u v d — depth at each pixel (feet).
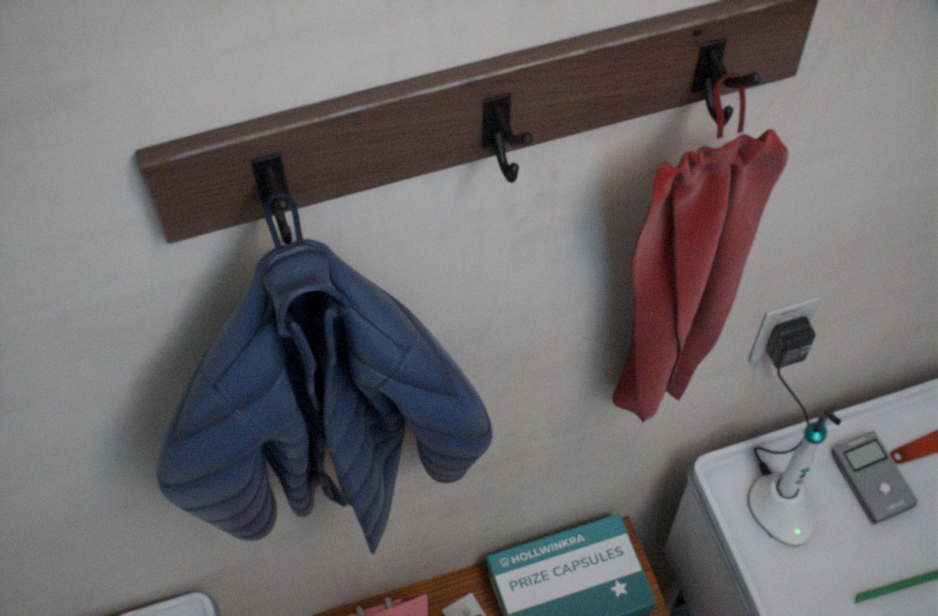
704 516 5.459
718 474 5.522
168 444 3.532
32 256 3.224
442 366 3.540
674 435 5.613
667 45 3.255
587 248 4.071
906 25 3.618
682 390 4.864
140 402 3.968
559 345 4.557
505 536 5.971
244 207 3.247
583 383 4.879
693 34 3.251
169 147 3.022
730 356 5.113
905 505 5.357
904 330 5.483
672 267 3.861
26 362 3.595
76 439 4.026
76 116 2.873
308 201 3.312
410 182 3.486
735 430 5.803
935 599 5.231
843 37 3.570
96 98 2.848
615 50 3.206
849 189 4.302
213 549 5.047
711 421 5.618
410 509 5.345
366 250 3.685
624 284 4.343
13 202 3.037
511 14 3.063
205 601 5.194
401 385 3.483
